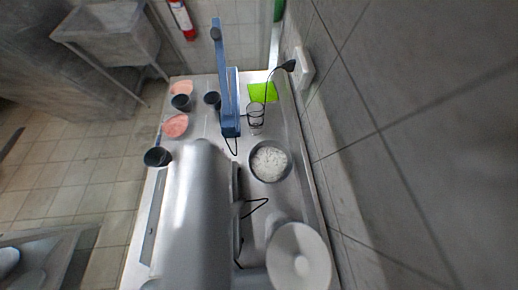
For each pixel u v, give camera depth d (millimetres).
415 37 146
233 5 1236
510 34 94
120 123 1600
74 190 1296
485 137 108
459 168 113
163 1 1170
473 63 110
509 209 100
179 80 720
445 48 125
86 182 1326
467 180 109
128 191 1289
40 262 919
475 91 110
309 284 218
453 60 121
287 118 592
